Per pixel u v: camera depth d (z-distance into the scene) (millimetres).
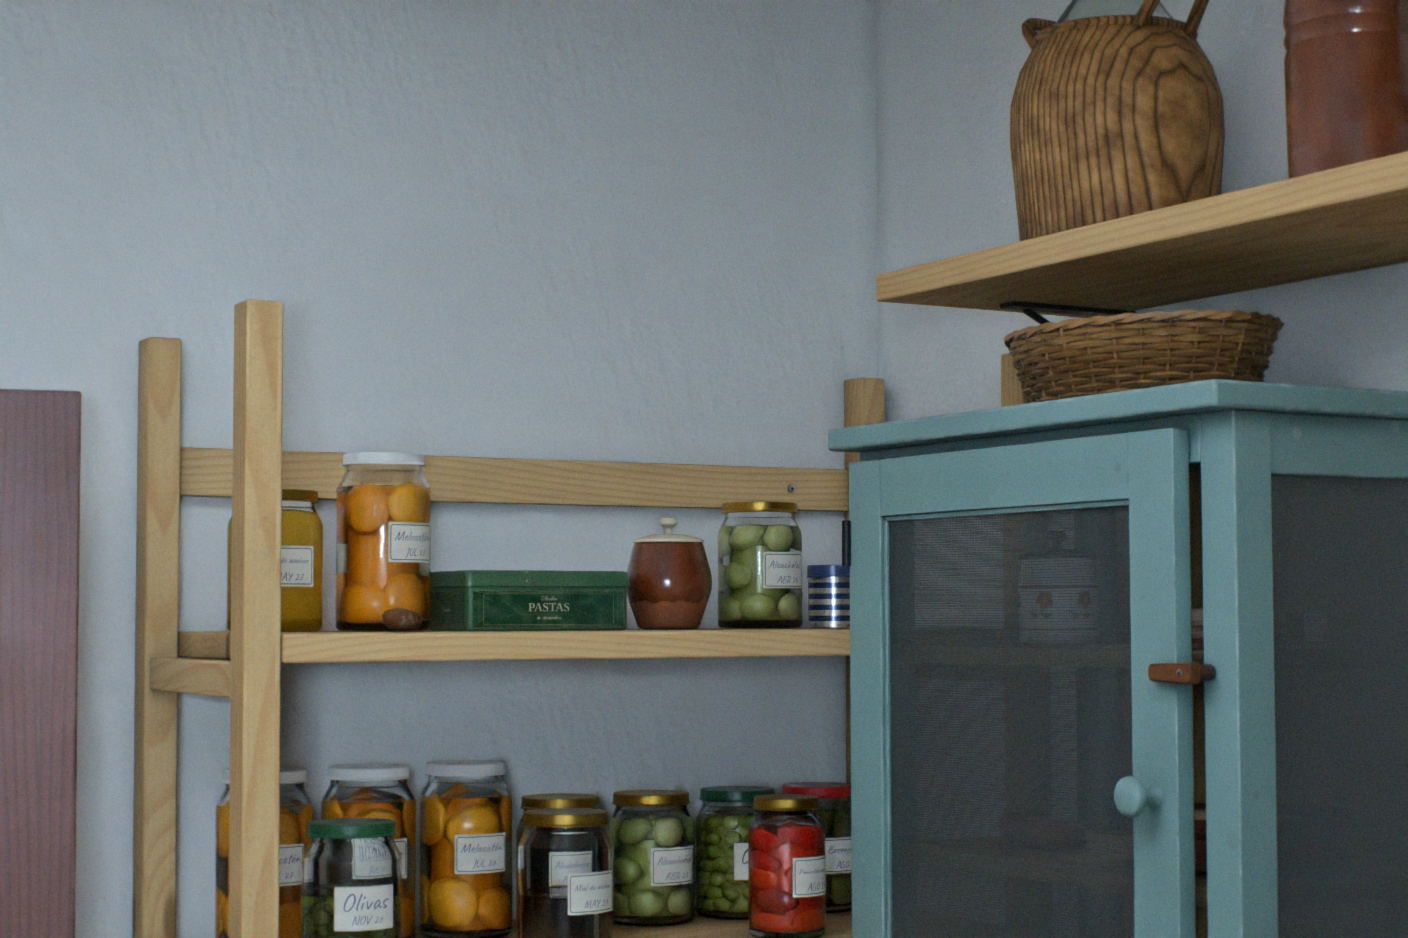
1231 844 1797
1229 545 1809
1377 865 1878
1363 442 1884
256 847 2020
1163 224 1934
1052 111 2129
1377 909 1875
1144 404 1858
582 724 2584
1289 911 1827
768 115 2752
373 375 2483
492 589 2343
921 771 2148
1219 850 1809
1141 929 1857
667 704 2639
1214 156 2143
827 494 2737
